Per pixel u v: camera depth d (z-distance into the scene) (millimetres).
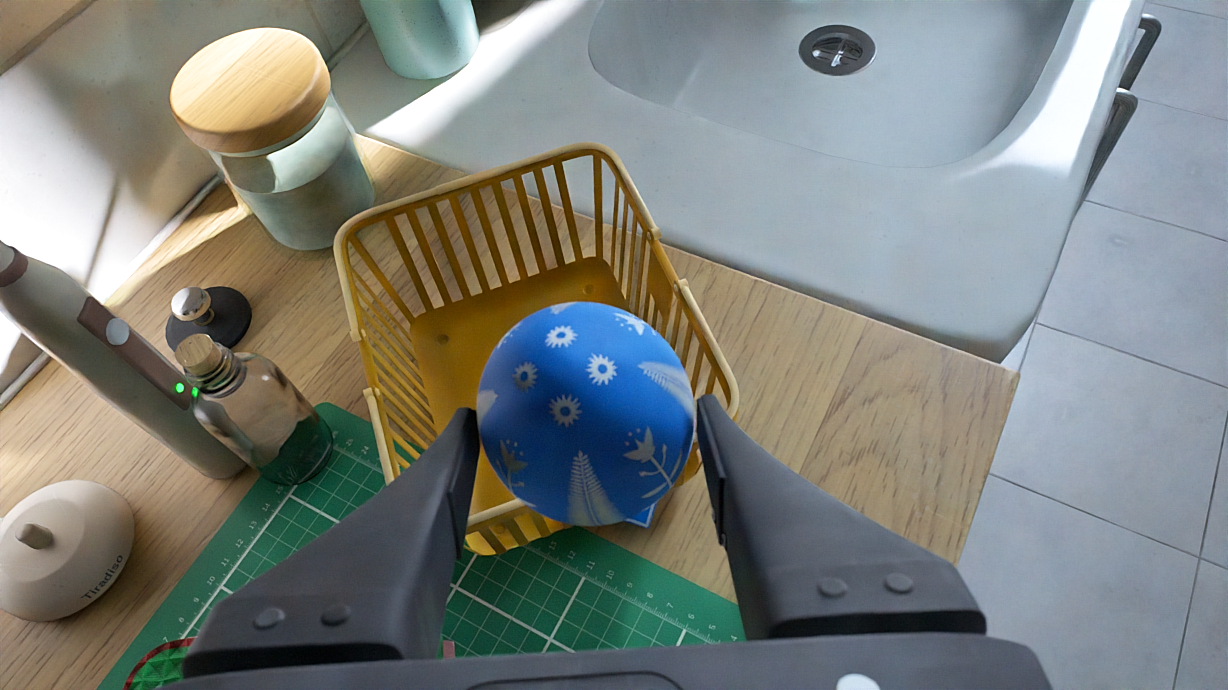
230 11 496
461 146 526
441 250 484
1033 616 1167
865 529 153
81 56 428
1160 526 1214
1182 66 1678
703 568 374
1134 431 1292
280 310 472
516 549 384
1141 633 1143
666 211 483
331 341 458
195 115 407
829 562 144
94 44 432
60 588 378
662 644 356
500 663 122
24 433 446
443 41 537
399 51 540
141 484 423
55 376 463
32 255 444
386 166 523
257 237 503
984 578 1200
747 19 766
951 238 454
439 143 530
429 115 544
